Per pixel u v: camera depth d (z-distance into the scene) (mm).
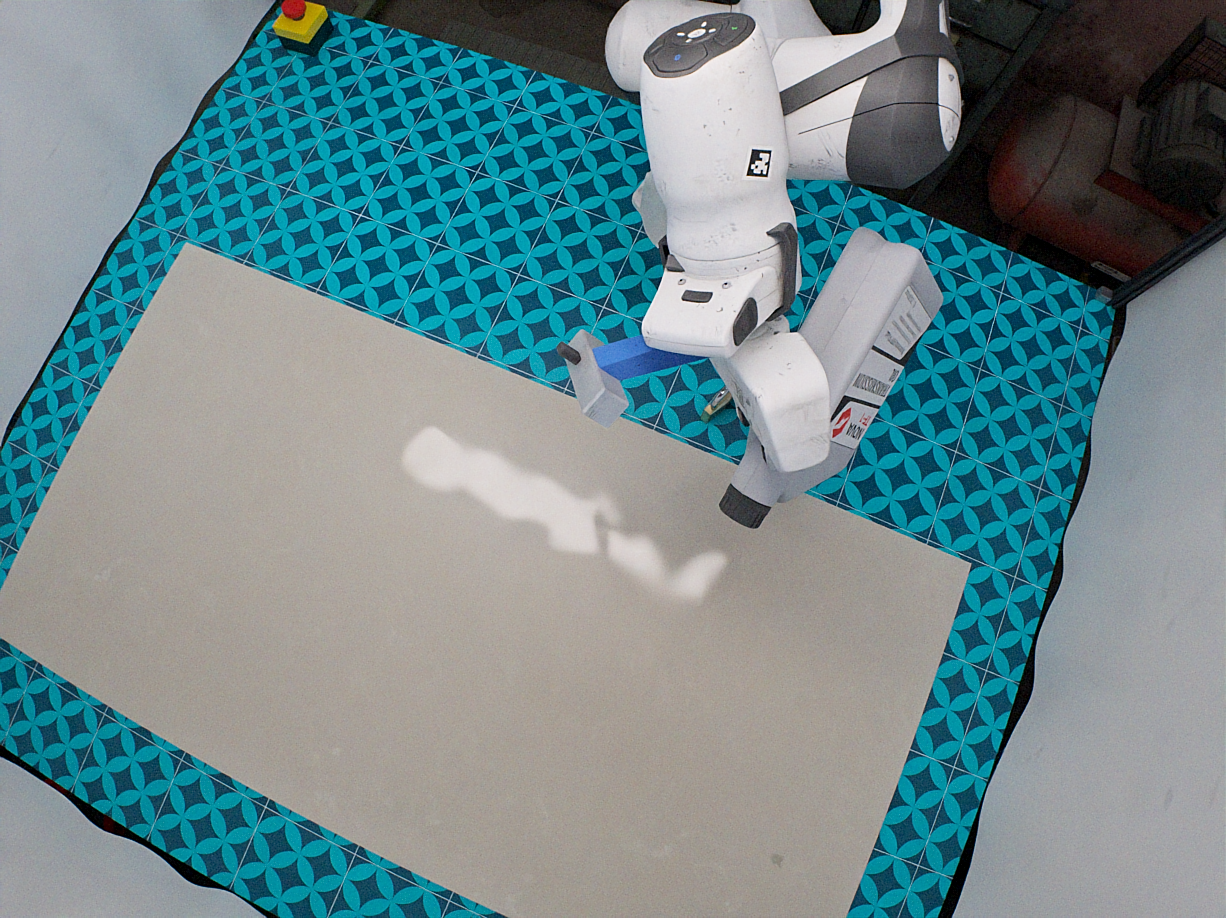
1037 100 1850
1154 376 883
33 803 836
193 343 1037
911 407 1008
